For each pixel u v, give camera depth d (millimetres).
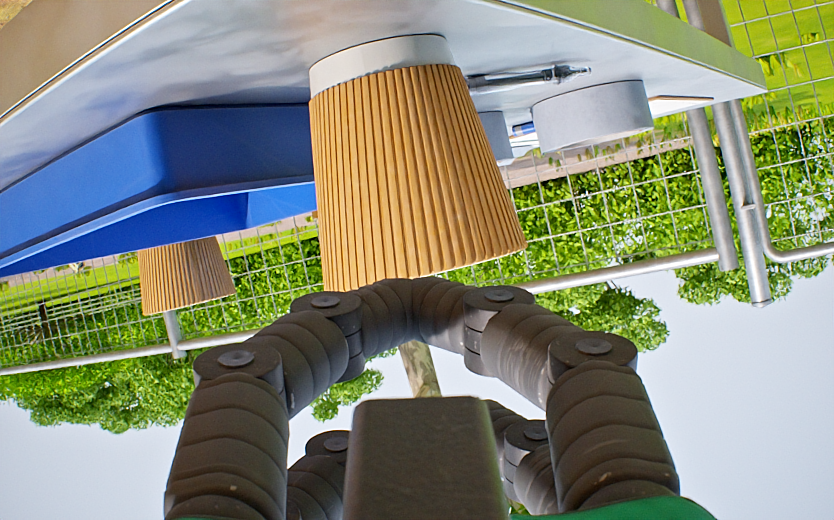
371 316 185
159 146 387
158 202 379
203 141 410
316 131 394
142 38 275
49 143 397
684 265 2286
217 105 428
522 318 172
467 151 381
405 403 84
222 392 140
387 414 82
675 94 942
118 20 272
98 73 301
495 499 67
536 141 1179
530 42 461
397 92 373
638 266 2357
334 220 385
